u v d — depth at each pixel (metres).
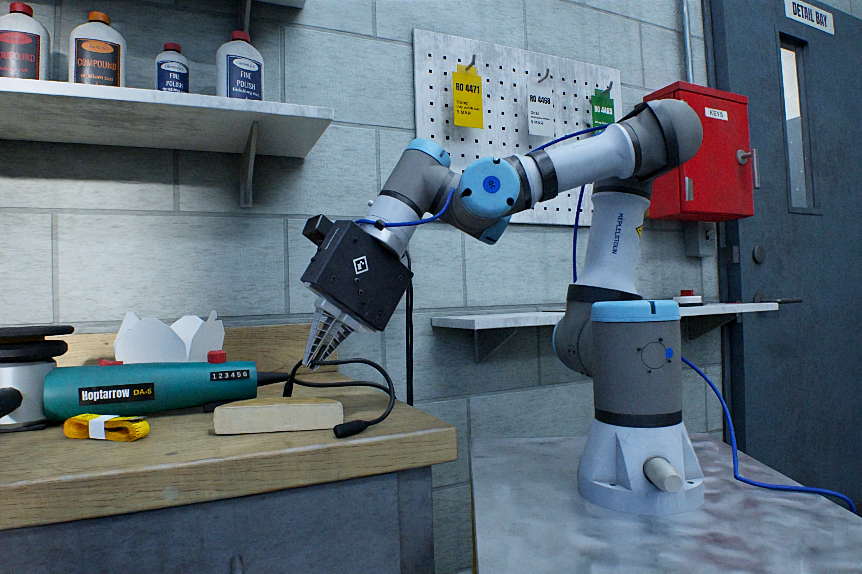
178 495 0.459
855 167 1.819
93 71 0.807
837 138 1.775
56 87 0.691
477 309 1.227
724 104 1.370
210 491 0.470
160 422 0.626
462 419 1.203
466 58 1.221
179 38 0.981
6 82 0.667
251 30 1.036
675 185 1.322
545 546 0.437
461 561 1.192
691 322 1.494
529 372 1.281
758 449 1.543
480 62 1.236
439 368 1.183
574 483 0.584
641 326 0.510
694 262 1.529
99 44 0.812
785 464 1.598
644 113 0.558
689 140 0.551
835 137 1.770
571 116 1.342
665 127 0.545
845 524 0.439
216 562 0.481
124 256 0.935
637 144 0.553
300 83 1.074
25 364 0.588
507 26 1.285
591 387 1.358
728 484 0.555
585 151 0.559
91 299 0.911
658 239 1.471
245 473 0.483
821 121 1.737
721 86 1.564
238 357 0.982
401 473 0.569
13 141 0.867
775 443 1.578
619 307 0.520
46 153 0.888
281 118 0.832
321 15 1.095
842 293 1.755
